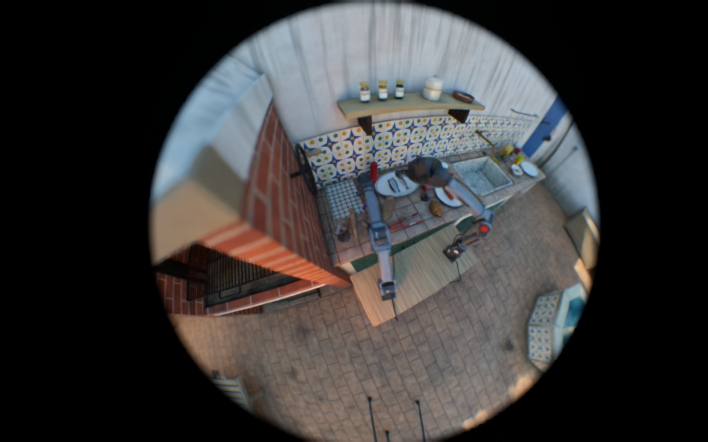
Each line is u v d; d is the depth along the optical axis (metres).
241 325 1.330
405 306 0.764
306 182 0.513
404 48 0.466
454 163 1.253
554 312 0.995
